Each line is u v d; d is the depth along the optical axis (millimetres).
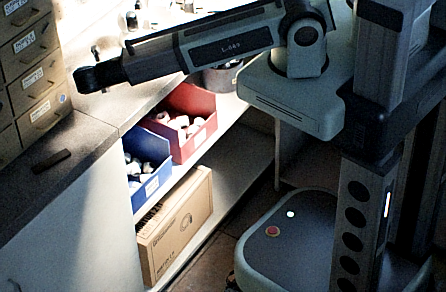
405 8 1638
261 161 3159
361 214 2052
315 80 1904
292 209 2744
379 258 2178
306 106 1844
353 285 2244
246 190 3053
